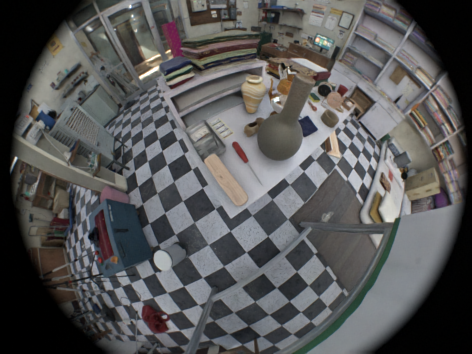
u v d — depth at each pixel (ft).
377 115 3.680
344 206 3.220
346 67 3.699
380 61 2.224
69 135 1.215
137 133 4.767
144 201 3.399
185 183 3.697
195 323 1.667
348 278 2.060
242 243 2.959
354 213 3.069
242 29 5.984
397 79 1.916
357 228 1.115
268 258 2.750
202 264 2.671
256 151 1.439
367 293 0.293
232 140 1.510
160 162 4.032
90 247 2.227
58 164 0.886
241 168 1.349
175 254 2.281
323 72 1.994
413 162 2.764
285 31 5.580
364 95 4.345
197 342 0.542
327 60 4.376
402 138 3.182
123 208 2.552
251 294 2.263
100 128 2.666
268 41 7.172
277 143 0.982
